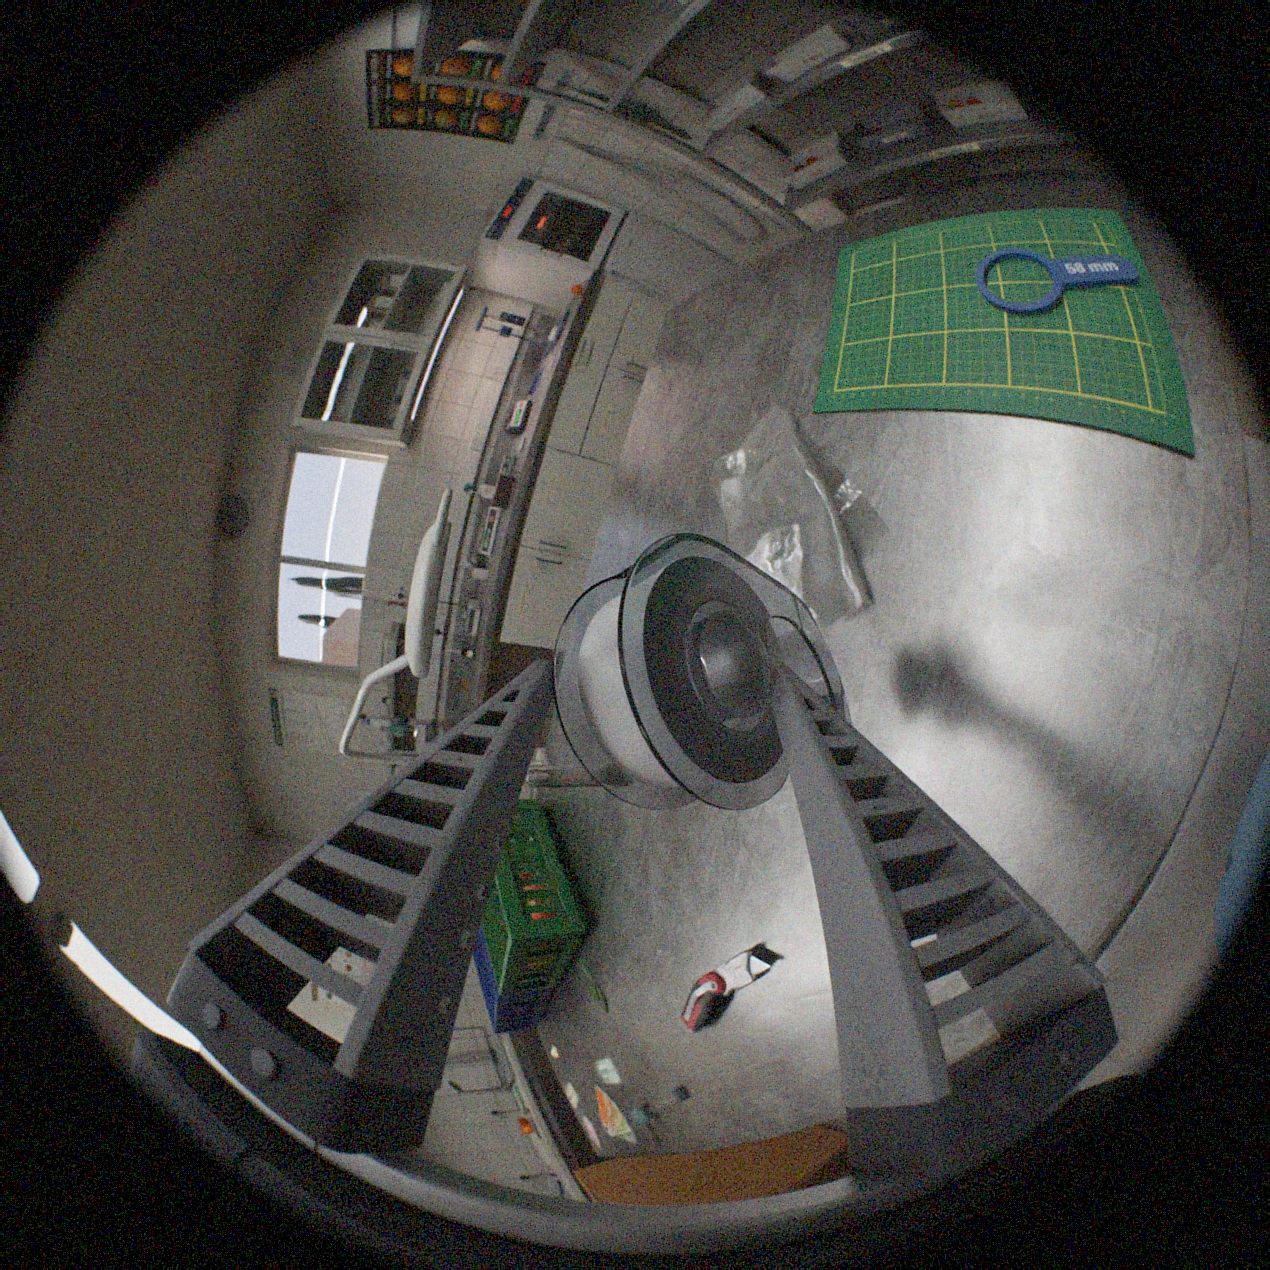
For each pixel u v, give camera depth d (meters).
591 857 0.531
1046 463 0.119
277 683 1.840
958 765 0.162
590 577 0.660
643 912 0.397
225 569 1.472
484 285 1.519
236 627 1.605
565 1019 0.551
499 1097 1.011
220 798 1.454
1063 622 0.116
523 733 0.083
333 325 1.109
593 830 0.535
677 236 1.375
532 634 1.824
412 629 0.366
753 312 0.349
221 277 0.467
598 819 0.526
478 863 0.056
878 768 0.063
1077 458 0.100
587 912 0.521
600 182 1.041
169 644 1.008
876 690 0.219
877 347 0.213
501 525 1.760
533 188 1.016
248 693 1.744
